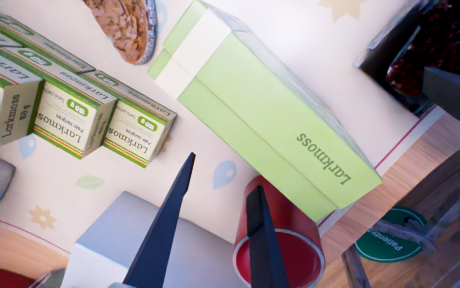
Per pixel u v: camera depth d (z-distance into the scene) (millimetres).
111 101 245
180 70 129
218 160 308
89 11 265
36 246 422
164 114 275
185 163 150
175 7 251
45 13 273
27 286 442
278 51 252
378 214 303
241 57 121
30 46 252
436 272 508
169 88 134
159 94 288
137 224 310
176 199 127
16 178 370
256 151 140
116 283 84
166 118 270
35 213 392
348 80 252
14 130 223
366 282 728
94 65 287
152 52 271
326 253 336
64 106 230
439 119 253
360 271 761
